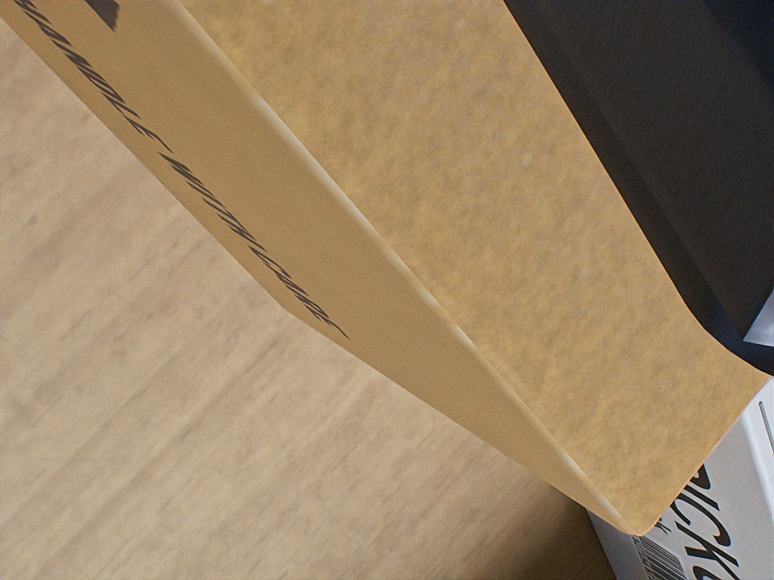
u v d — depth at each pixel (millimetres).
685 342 270
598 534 437
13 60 286
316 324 327
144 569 349
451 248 230
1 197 295
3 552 325
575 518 432
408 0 209
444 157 222
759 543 364
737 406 286
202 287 330
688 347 271
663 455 278
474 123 223
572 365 255
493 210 232
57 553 333
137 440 335
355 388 366
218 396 343
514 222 235
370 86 210
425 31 212
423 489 392
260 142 219
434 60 215
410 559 399
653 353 266
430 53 214
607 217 247
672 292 263
